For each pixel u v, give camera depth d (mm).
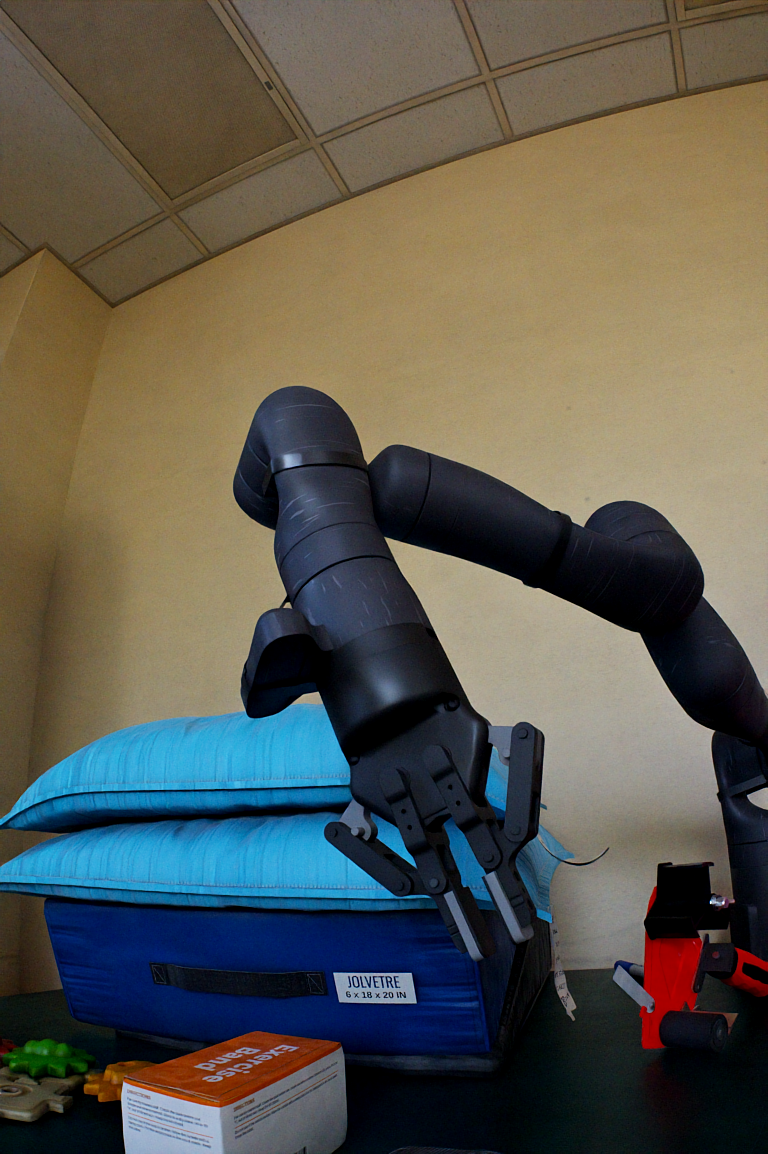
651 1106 374
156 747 617
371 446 1722
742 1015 538
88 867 565
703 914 499
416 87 1776
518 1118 385
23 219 2080
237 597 1725
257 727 615
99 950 579
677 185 1640
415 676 337
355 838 337
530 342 1641
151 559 1910
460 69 1717
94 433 2272
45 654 1972
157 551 1910
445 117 1882
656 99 1778
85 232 2188
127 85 1667
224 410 2010
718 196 1572
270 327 2070
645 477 1395
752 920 690
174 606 1806
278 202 2173
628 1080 430
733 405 1366
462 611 1460
